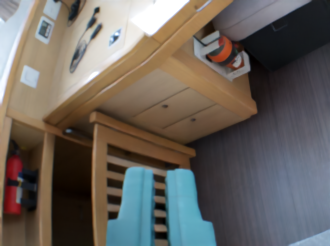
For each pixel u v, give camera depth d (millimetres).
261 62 1502
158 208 2493
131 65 894
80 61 1005
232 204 1417
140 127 1298
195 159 1590
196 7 854
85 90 918
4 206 768
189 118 1344
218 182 1488
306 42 1477
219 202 1446
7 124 800
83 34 1051
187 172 115
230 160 1509
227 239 1358
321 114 1426
